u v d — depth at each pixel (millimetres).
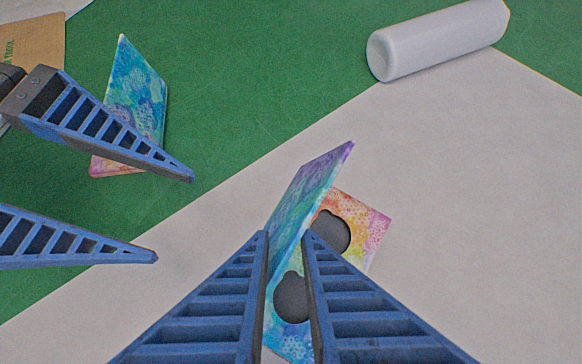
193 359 73
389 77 328
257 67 371
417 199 277
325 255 122
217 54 386
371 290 98
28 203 292
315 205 132
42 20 432
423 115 324
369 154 303
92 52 398
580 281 238
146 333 79
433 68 358
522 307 230
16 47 405
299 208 147
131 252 157
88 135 183
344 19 410
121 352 73
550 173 285
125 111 267
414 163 296
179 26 418
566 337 220
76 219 281
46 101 188
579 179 280
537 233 257
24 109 175
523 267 244
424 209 272
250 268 112
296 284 192
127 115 268
